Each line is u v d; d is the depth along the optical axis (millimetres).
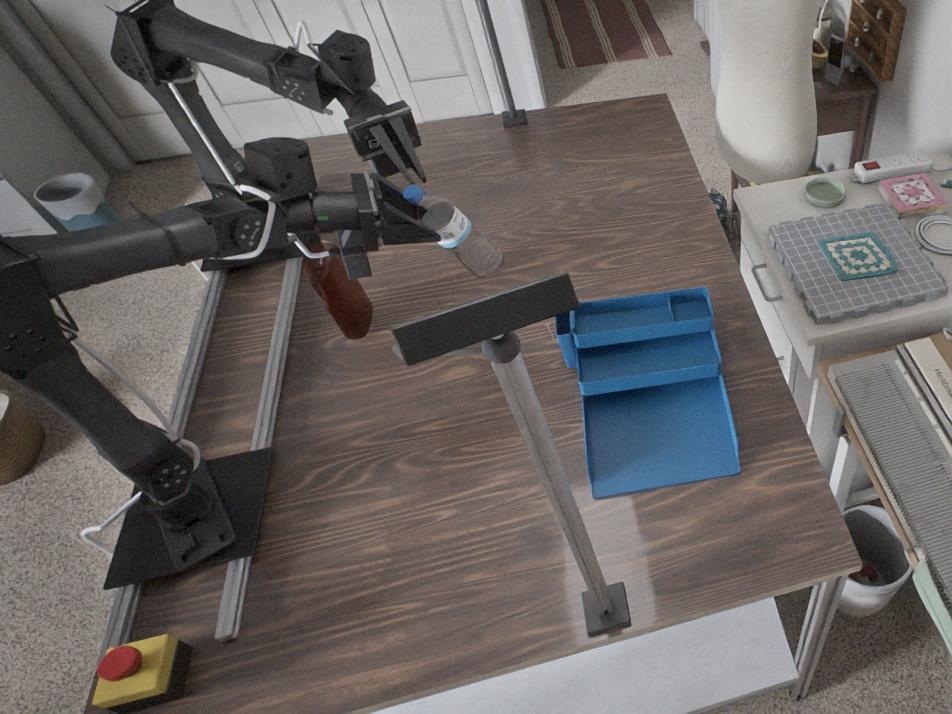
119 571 942
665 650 1494
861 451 1235
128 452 861
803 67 1587
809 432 1607
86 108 2684
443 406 1167
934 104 1788
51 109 2600
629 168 1618
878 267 1430
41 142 2508
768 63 1546
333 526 1022
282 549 997
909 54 1850
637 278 1380
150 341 2300
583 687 1442
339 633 923
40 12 2450
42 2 2426
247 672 889
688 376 1150
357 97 1088
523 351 1250
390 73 2965
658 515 1048
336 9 2718
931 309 1382
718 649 1499
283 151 886
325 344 1247
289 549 997
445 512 1041
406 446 1114
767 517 1051
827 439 1659
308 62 1091
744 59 1567
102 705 821
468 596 960
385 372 1210
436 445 1117
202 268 1326
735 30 1520
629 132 1715
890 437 1203
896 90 1959
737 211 2831
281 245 917
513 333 510
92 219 2454
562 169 1608
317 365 1215
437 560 993
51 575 1785
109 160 2824
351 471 1082
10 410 1911
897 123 1997
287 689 877
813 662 1406
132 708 848
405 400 1172
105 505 1917
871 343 1408
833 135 2457
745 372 1233
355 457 1098
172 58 1109
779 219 1551
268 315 1288
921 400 1258
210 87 2789
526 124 1722
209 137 1207
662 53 3663
